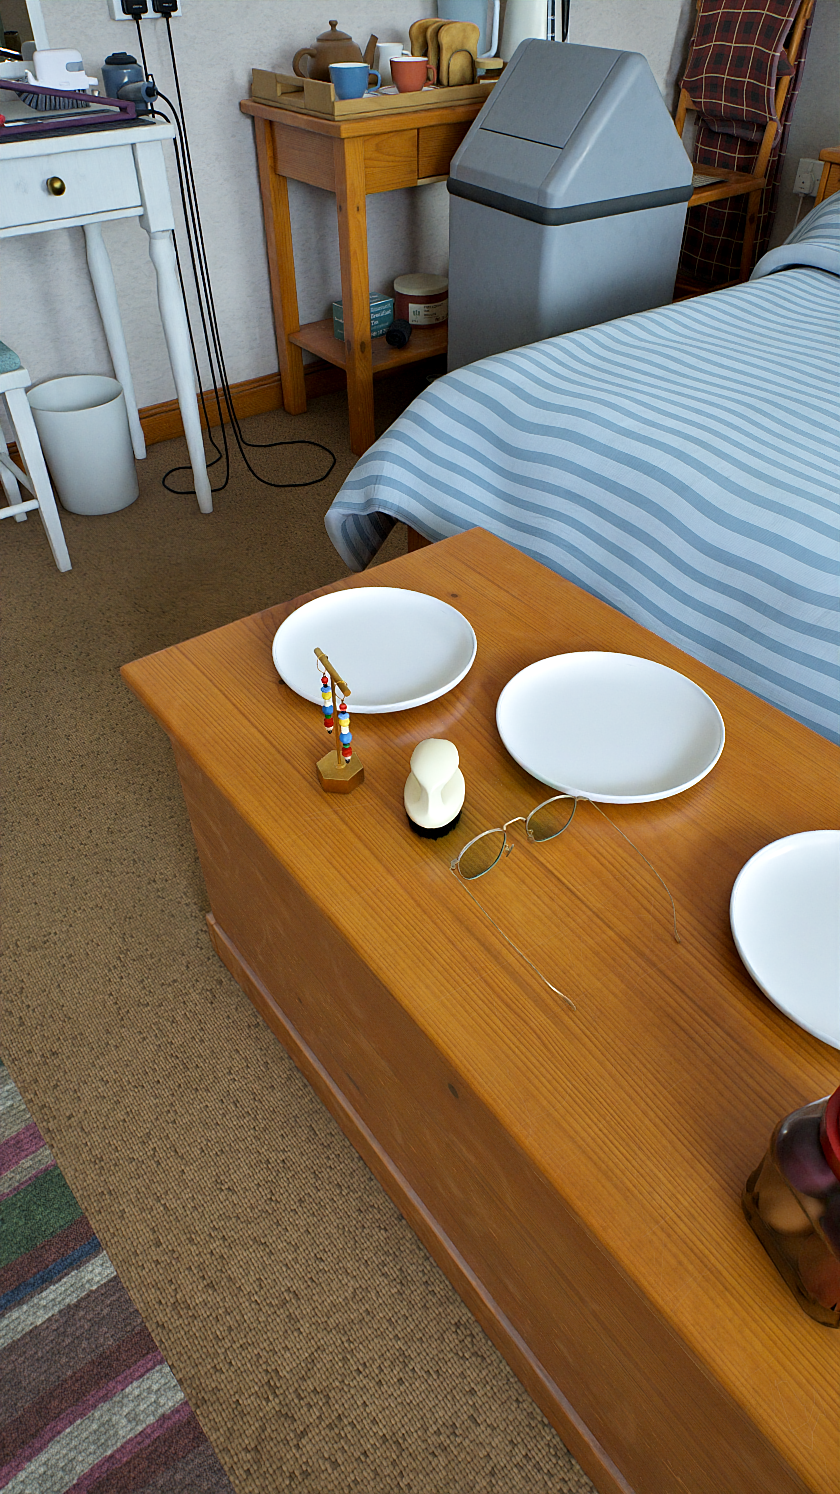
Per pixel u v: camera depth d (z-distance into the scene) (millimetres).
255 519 2149
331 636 957
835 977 651
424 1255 977
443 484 1255
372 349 2349
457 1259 905
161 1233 995
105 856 1391
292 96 2102
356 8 2202
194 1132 1077
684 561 1017
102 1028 1178
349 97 1959
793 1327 499
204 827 1049
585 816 779
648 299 1983
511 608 1009
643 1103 593
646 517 1046
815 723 933
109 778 1515
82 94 1612
